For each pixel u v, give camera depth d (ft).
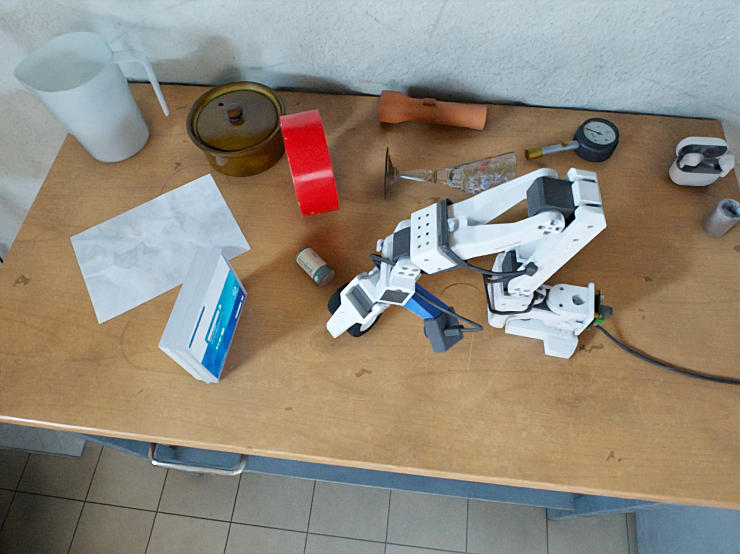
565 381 1.926
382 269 1.682
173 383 1.966
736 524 2.914
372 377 1.955
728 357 1.948
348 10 2.260
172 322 1.683
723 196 2.288
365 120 2.556
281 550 4.160
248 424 1.887
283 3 2.265
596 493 1.793
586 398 1.894
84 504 4.359
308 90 2.705
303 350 2.013
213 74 2.680
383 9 2.236
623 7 2.094
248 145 2.263
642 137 2.458
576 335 1.955
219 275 1.829
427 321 1.651
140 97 2.680
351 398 1.920
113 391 1.958
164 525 4.269
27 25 2.522
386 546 4.153
